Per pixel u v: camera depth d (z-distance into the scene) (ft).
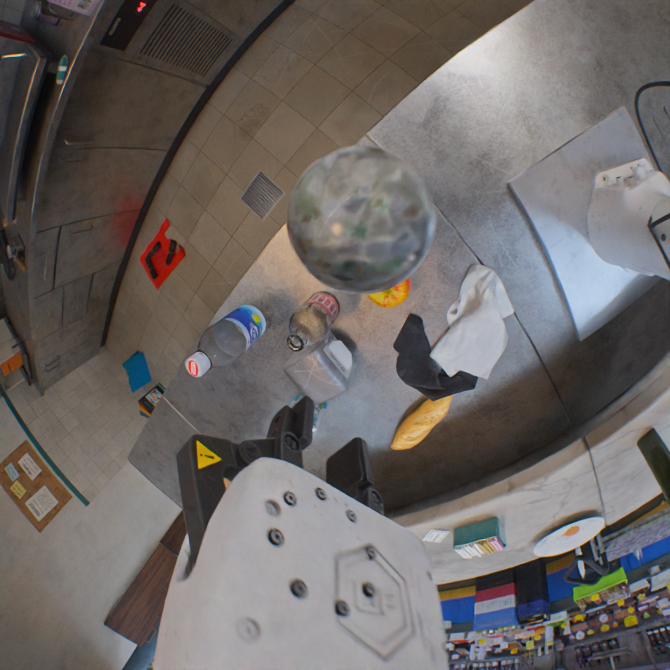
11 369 4.219
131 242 5.473
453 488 2.107
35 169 1.950
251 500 0.220
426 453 1.996
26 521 3.328
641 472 0.856
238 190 4.426
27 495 3.723
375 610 0.182
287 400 2.153
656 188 0.506
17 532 2.957
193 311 5.944
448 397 1.637
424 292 1.485
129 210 4.399
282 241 1.596
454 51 2.416
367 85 3.097
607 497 1.013
